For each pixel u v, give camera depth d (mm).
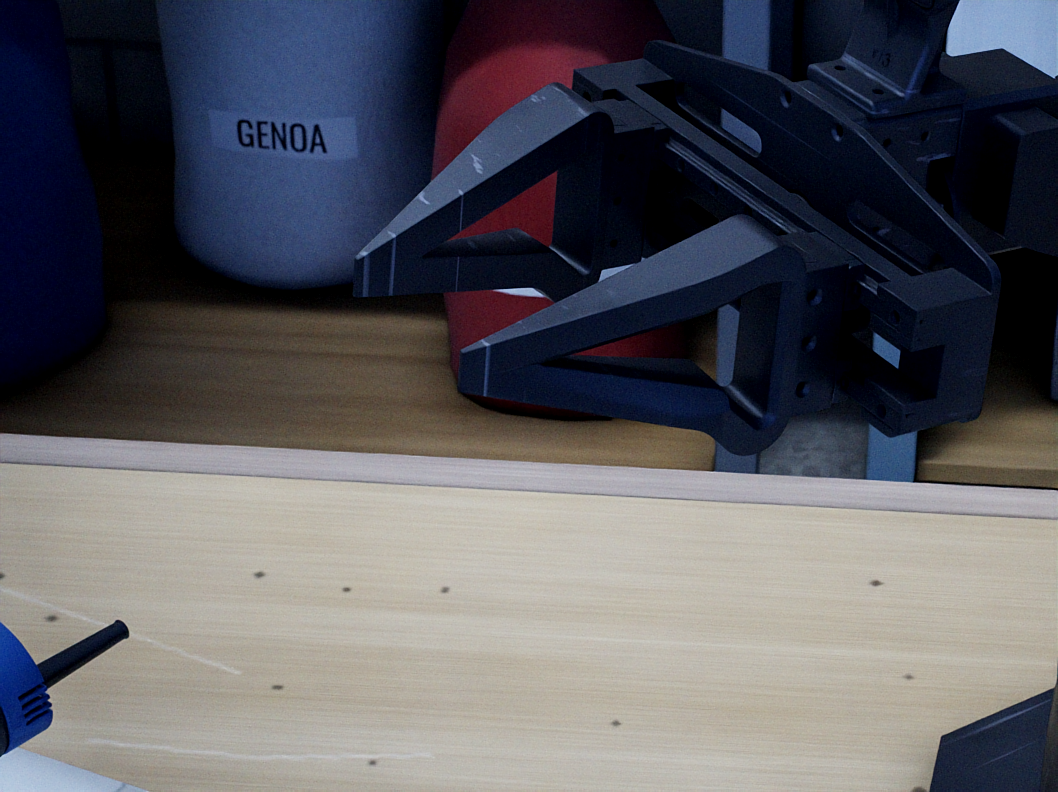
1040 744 1025
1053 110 751
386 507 1158
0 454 1183
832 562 1134
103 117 2902
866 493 1178
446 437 2461
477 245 724
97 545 1129
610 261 748
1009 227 741
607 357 678
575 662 1074
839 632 1095
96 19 2848
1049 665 1081
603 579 1120
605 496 1169
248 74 2548
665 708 1052
